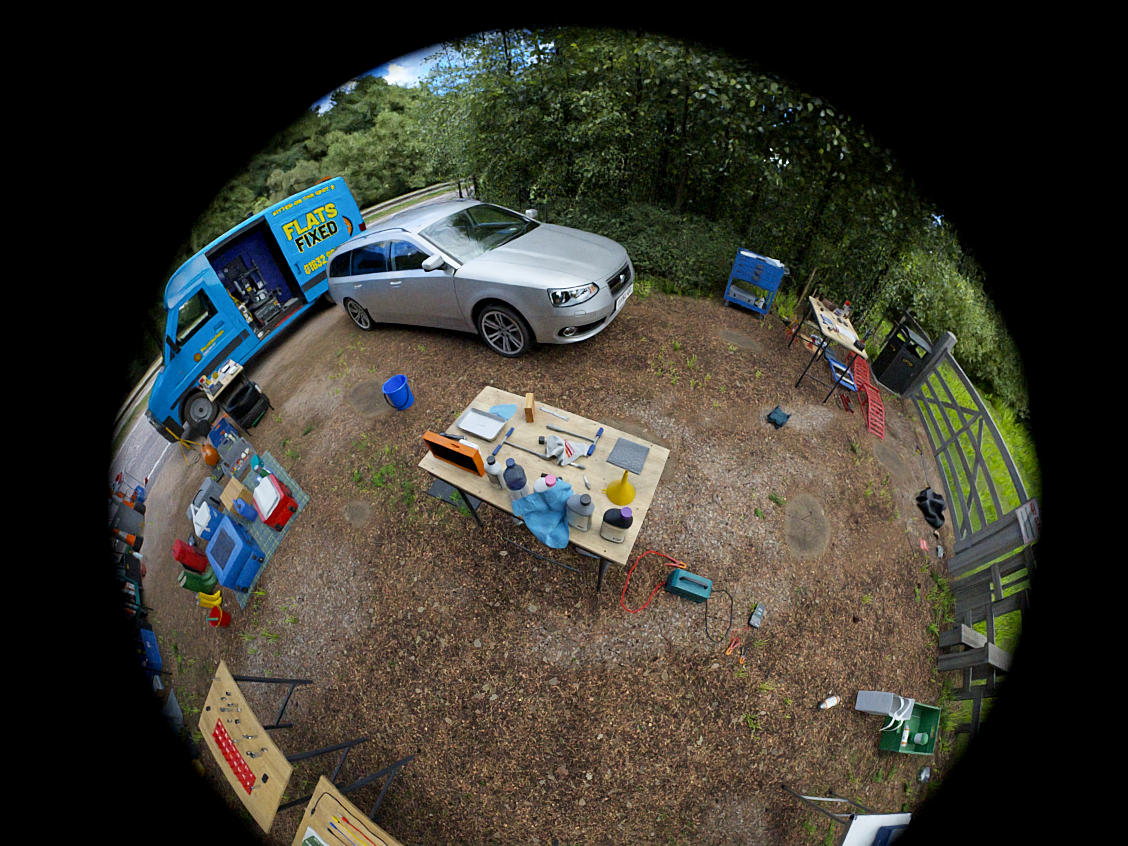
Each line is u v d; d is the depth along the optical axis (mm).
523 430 1409
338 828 538
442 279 2357
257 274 2969
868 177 1421
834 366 3120
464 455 1191
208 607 1449
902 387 2967
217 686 719
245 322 2808
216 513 1839
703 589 1663
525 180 4256
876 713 1165
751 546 1964
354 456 2379
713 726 1393
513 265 2223
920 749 907
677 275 4069
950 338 1925
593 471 1293
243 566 1624
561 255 2336
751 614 1717
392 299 2792
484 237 2639
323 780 643
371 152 14392
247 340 2987
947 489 2008
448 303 2580
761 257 3125
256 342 3187
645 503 1218
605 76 1954
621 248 2644
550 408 1480
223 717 646
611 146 2666
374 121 13537
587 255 2401
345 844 501
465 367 2938
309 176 10637
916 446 2544
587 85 2185
